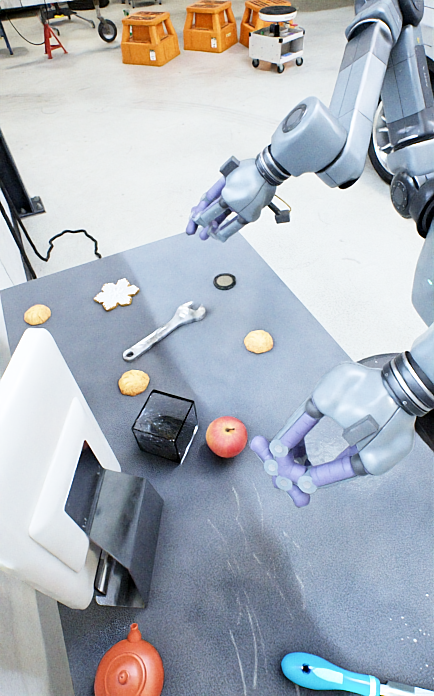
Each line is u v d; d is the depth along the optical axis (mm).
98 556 509
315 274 2151
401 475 673
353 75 690
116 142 3275
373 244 2292
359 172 643
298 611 558
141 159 3066
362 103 659
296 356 841
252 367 828
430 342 359
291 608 561
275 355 845
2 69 4649
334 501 651
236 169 672
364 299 2018
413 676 508
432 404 379
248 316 919
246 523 636
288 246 2312
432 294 872
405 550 600
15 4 4444
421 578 576
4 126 3594
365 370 415
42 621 643
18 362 357
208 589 580
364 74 670
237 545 616
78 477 421
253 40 4083
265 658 526
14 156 3203
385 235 2341
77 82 4244
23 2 4461
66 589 430
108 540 466
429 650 524
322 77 4021
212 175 2862
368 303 1999
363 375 410
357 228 2394
